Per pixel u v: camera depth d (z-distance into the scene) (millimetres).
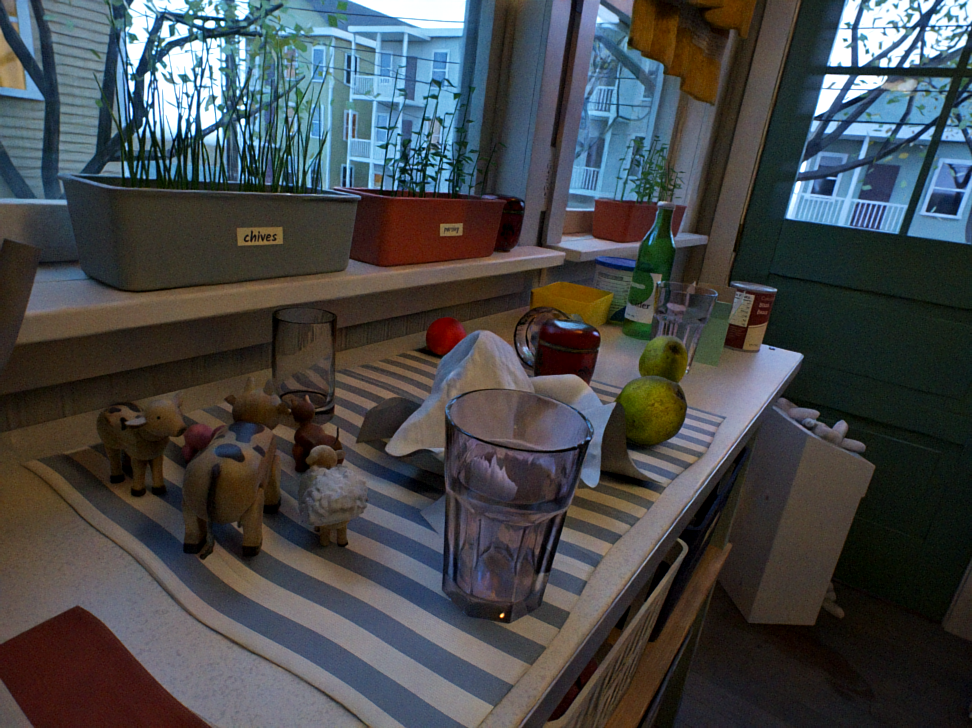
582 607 388
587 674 826
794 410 1662
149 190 479
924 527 1828
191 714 280
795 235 1851
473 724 297
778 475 1647
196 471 365
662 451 623
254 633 334
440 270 799
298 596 366
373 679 314
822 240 1814
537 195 1086
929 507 1810
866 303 1793
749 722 1422
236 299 559
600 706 678
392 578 391
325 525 392
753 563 1734
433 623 358
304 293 622
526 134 1031
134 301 485
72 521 408
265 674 312
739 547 1809
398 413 554
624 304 1128
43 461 470
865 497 1895
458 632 353
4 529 393
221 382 658
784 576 1693
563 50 1022
